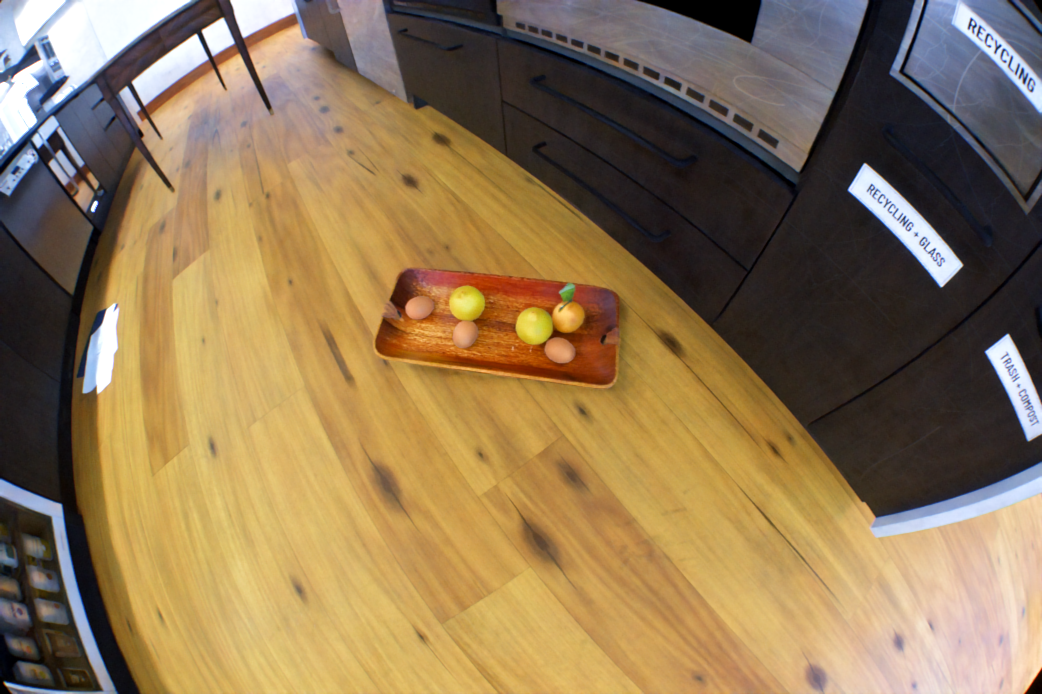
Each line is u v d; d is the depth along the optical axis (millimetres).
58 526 370
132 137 846
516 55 585
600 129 556
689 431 620
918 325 262
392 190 962
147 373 734
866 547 460
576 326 678
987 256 148
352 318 768
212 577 501
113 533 509
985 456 189
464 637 478
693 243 543
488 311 745
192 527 548
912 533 441
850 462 440
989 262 148
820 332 409
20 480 292
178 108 1998
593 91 510
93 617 319
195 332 785
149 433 650
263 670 416
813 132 276
